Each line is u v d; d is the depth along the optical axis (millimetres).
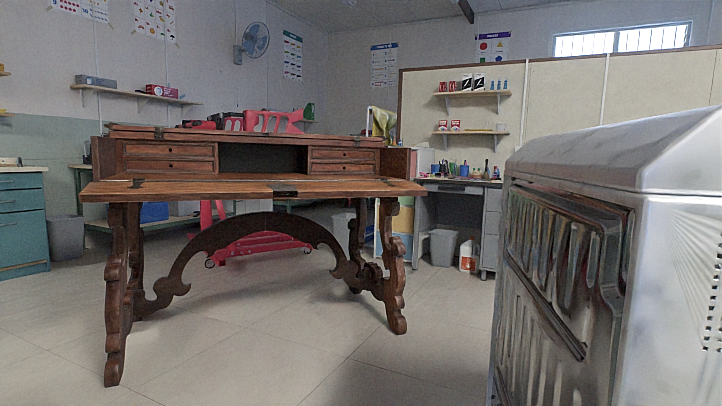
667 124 420
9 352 1684
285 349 1776
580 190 525
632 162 407
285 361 1675
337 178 1797
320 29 6455
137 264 1916
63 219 2979
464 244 3031
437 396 1461
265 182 1583
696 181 370
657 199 366
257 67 5248
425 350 1803
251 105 5207
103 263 3003
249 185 1517
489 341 1909
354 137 2039
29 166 2644
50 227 2940
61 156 3252
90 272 2781
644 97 2747
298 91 6113
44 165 3148
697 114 384
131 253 1889
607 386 441
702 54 2582
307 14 5844
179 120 4236
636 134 467
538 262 732
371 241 4020
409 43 6098
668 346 380
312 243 2042
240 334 1909
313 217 5401
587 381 490
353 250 2453
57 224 2955
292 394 1448
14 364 1594
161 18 3947
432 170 3261
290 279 2752
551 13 5187
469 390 1504
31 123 3047
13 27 2899
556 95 2991
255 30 4654
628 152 439
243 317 2104
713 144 363
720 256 373
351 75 6608
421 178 2915
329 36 6717
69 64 3248
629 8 4805
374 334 1949
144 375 1543
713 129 362
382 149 2102
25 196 2597
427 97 3444
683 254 367
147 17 3815
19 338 1808
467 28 5685
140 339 1831
